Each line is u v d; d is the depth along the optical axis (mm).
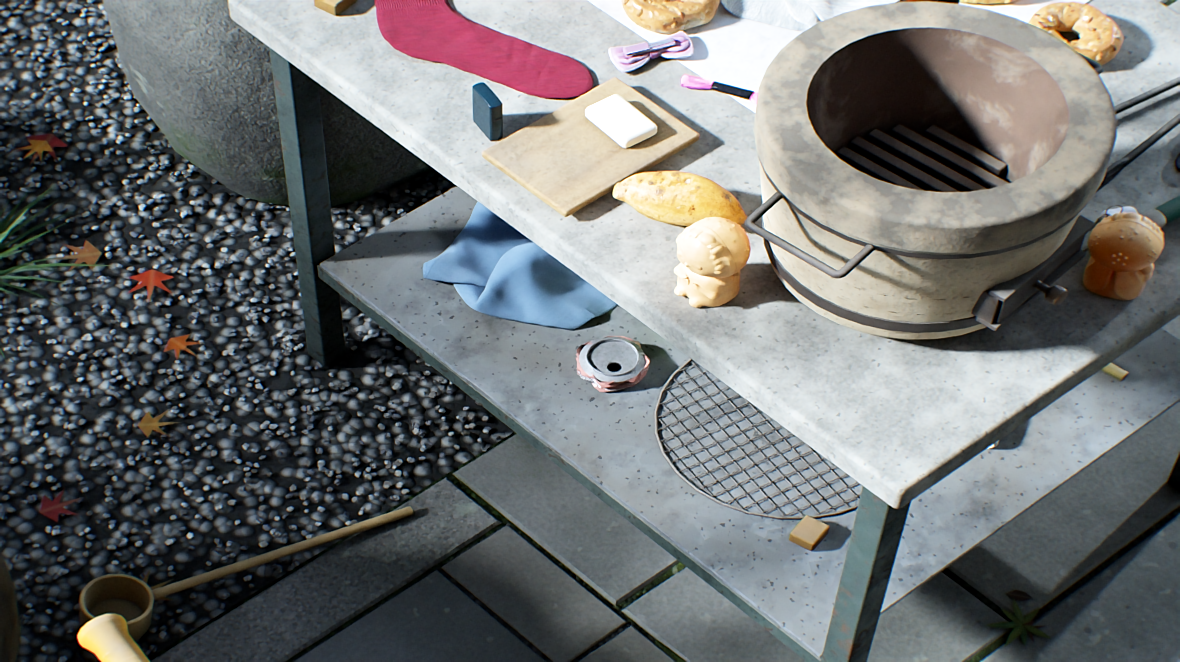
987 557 2834
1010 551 2840
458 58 2398
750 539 2574
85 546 2825
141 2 2880
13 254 3098
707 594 2796
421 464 2908
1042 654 2754
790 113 2054
